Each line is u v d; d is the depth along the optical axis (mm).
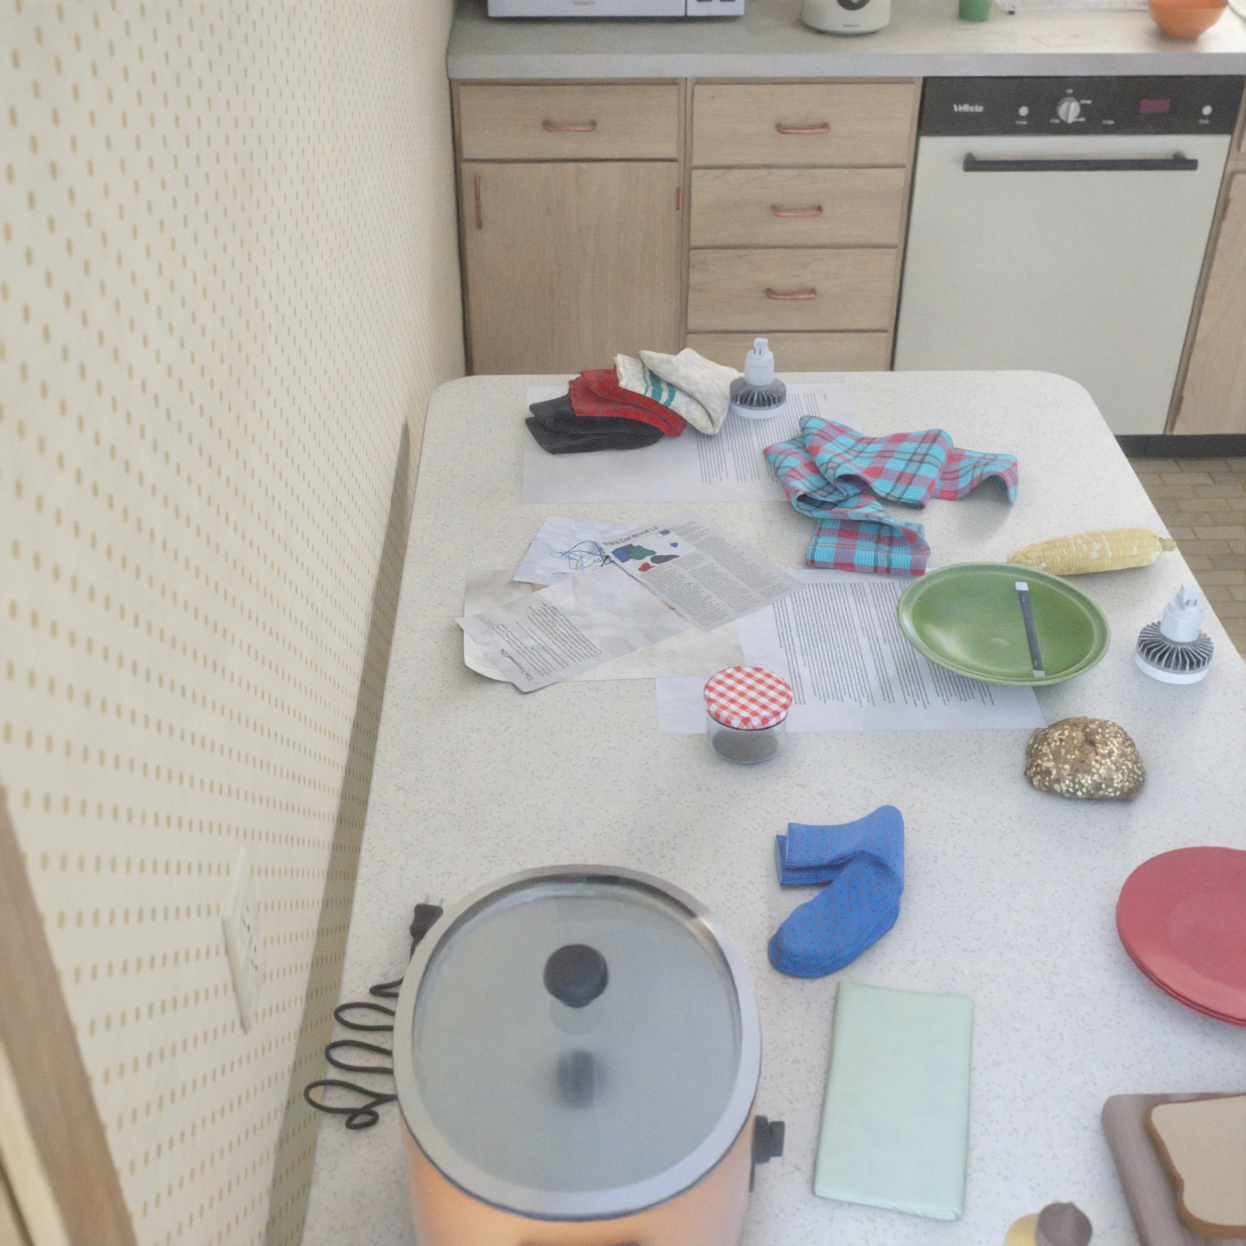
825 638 1701
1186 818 1474
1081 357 3286
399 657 1671
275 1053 1188
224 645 1037
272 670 1196
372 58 1836
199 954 959
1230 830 1461
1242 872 1387
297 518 1310
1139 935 1323
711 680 1535
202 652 977
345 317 1595
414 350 2262
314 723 1380
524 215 3065
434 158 2622
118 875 795
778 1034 1267
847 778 1518
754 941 1347
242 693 1090
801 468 1956
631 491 1948
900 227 3120
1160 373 3313
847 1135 1183
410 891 1394
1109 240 3138
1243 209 3098
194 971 946
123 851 804
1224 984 1291
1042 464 2006
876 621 1727
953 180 3057
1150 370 3308
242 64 1117
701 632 1708
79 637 738
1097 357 3287
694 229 3100
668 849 1438
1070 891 1397
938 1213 1131
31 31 684
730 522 1891
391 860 1425
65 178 727
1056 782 1487
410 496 2183
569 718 1590
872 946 1343
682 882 1404
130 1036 812
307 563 1355
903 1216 1134
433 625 1718
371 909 1376
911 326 3234
